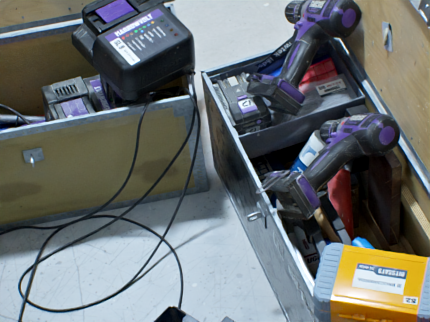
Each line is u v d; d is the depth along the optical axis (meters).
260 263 2.287
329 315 1.873
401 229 2.258
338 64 2.300
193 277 2.289
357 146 2.065
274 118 2.276
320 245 2.053
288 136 2.211
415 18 1.983
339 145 2.075
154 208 2.406
